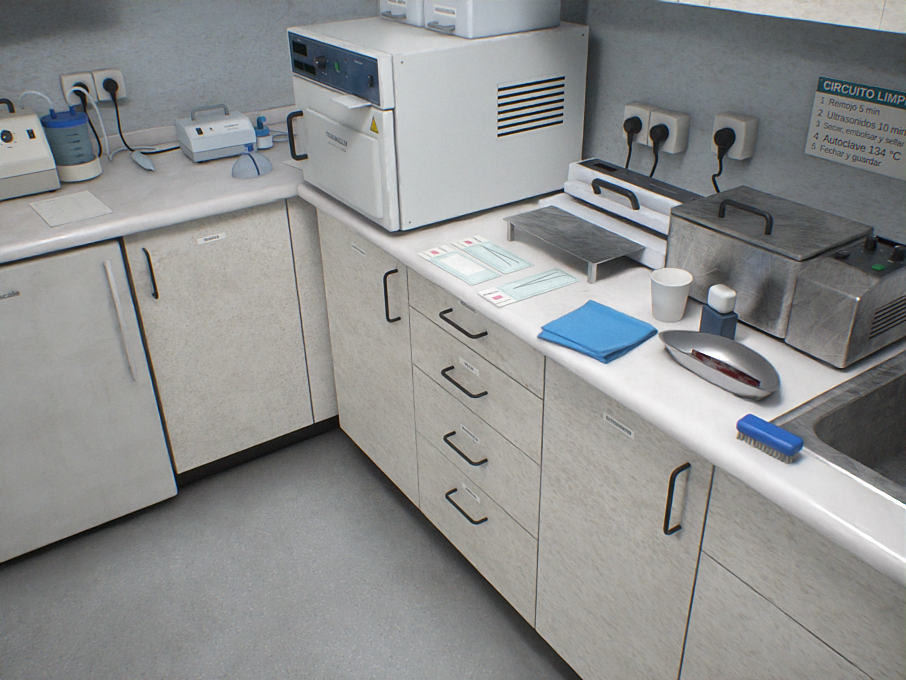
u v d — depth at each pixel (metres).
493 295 1.609
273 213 2.263
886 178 1.503
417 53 1.708
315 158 2.048
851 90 1.504
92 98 2.391
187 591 2.160
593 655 1.715
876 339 1.359
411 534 2.328
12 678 1.936
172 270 2.166
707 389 1.309
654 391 1.307
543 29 1.900
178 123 2.416
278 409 2.533
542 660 1.948
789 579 1.192
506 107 1.889
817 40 1.537
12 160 2.114
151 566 2.241
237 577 2.199
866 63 1.473
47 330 2.029
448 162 1.861
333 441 2.716
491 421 1.788
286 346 2.458
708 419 1.238
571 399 1.515
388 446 2.322
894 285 1.318
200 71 2.573
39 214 2.050
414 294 1.918
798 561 1.167
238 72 2.640
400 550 2.274
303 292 2.417
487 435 1.821
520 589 1.903
